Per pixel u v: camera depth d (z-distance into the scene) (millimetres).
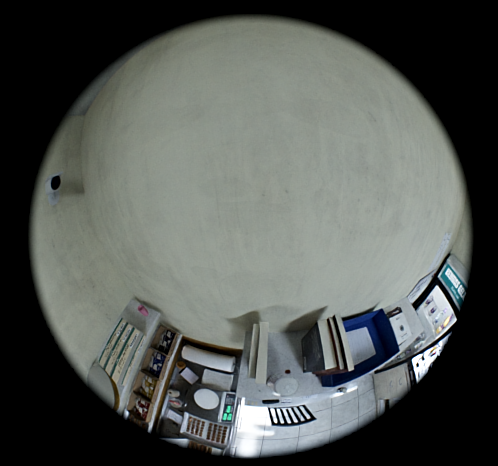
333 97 83
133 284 416
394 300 322
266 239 215
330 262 226
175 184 181
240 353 815
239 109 119
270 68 70
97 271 285
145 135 132
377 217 166
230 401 357
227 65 68
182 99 104
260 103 111
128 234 254
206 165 165
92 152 119
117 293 386
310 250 217
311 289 270
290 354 323
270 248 223
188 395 356
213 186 180
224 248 234
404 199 130
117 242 284
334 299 290
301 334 393
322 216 184
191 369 616
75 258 161
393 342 141
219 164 163
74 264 150
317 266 234
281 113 117
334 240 202
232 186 178
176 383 437
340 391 276
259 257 235
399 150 86
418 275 229
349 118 96
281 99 104
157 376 266
